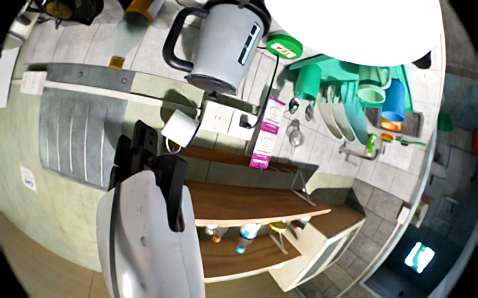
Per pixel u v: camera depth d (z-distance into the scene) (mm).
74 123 283
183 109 424
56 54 163
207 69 253
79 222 337
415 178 515
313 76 400
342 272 794
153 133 140
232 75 272
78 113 284
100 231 73
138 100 364
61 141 266
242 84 469
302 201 569
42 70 145
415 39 57
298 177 698
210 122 429
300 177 704
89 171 338
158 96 392
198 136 471
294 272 610
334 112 458
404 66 150
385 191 742
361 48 163
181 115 364
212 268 433
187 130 365
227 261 487
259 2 213
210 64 250
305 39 220
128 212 71
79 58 228
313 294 906
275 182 645
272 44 331
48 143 233
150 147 127
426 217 695
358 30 128
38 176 213
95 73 279
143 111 385
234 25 228
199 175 505
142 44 316
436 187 665
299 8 144
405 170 609
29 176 175
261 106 515
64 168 285
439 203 544
